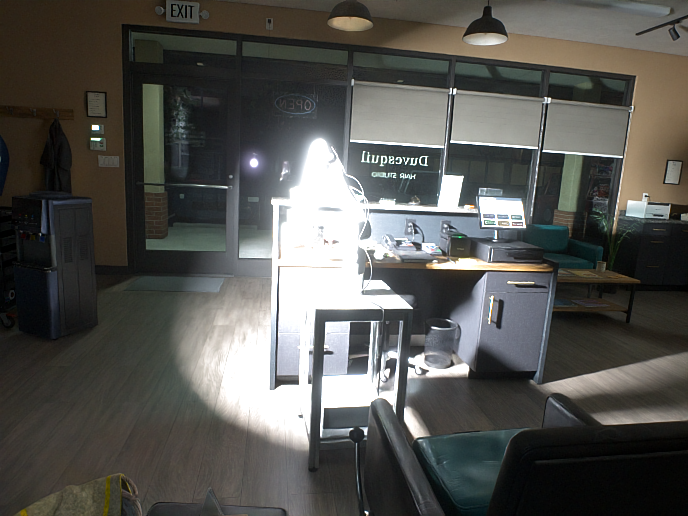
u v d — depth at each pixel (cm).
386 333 297.0
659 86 556.2
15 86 452.6
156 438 210.5
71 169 475.6
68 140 469.8
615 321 432.7
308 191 211.7
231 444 209.7
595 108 550.2
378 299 198.2
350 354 297.8
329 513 170.5
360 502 120.5
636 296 536.6
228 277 519.4
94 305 339.7
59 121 465.0
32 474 180.4
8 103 454.6
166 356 300.3
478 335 280.5
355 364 305.3
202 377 273.9
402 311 187.0
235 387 264.1
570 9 433.1
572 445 68.9
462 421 240.8
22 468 183.4
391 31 497.1
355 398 207.6
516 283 272.1
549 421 139.9
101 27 454.3
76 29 451.2
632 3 401.7
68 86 460.1
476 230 333.6
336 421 200.3
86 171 478.2
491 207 295.6
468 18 478.3
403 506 95.1
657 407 265.9
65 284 315.1
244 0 462.1
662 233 547.1
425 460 118.8
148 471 187.5
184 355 303.6
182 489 178.4
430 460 118.0
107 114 470.7
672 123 568.4
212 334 343.9
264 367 292.8
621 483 70.0
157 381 265.4
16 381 254.0
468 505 102.3
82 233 323.1
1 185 462.5
